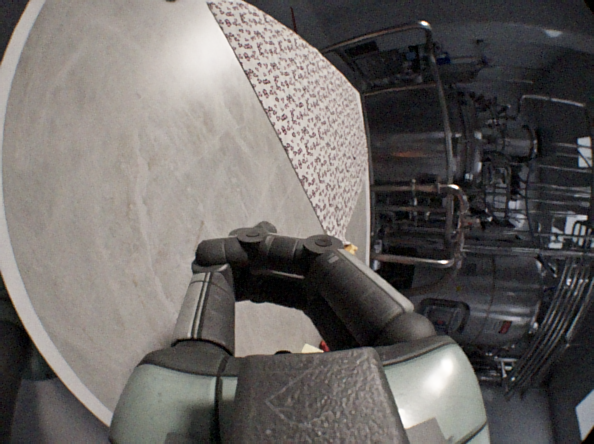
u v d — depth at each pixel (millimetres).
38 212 64
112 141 110
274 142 267
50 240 73
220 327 53
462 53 1850
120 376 103
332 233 421
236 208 223
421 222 1273
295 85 293
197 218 184
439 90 621
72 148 82
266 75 238
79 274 92
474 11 701
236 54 192
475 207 2460
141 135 130
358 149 551
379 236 1399
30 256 57
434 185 733
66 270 83
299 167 314
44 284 64
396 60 2191
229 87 196
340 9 1561
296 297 87
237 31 184
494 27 676
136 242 135
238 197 225
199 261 80
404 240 1239
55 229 76
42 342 51
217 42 169
